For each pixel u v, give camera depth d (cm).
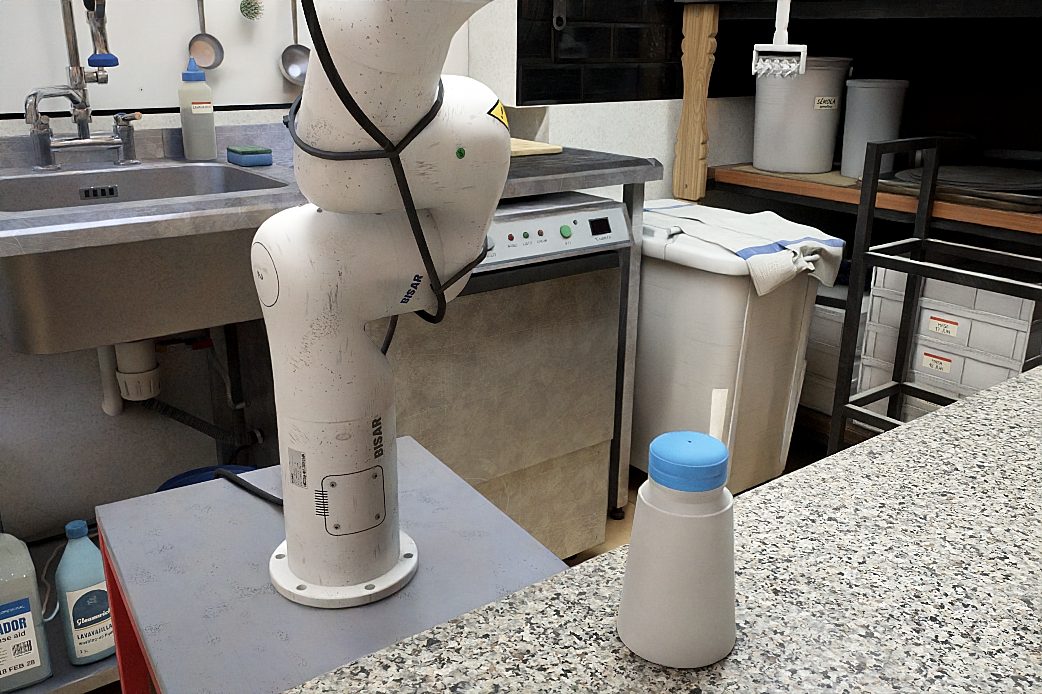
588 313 189.7
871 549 57.2
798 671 46.1
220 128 203.7
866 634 49.0
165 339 209.5
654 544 45.2
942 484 65.7
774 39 223.8
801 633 49.0
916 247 216.6
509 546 83.7
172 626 71.9
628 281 213.9
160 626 71.9
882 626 49.7
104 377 198.7
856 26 303.9
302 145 60.8
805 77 245.4
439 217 72.3
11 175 171.2
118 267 148.9
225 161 193.1
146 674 94.9
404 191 62.3
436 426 172.8
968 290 218.3
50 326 145.4
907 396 235.9
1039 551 57.2
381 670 45.8
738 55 272.5
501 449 184.5
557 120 237.0
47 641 155.8
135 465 212.7
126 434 209.6
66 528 153.9
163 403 206.2
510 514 192.8
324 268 66.7
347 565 75.0
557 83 234.0
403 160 62.0
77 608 155.8
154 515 88.3
